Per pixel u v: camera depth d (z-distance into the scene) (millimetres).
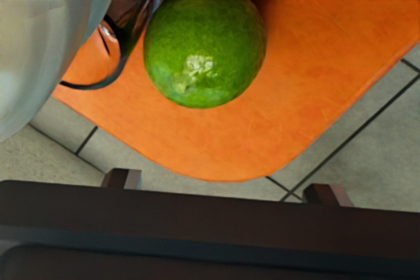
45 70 240
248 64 430
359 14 448
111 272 158
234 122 516
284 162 522
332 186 239
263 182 1547
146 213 175
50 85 245
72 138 1649
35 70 238
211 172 546
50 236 166
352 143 1432
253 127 514
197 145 537
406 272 158
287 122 503
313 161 1481
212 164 541
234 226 170
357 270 159
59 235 166
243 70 430
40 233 167
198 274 158
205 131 528
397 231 170
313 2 453
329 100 484
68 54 241
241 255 162
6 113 247
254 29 432
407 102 1351
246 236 166
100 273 157
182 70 427
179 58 426
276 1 460
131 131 549
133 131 548
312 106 491
